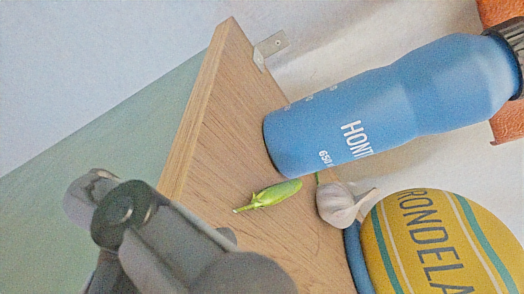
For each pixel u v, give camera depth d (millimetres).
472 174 481
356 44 313
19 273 216
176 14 299
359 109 205
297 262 222
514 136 294
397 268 308
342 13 289
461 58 178
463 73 176
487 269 274
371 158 464
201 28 310
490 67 172
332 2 281
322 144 222
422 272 290
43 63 358
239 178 187
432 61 187
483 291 270
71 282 166
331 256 307
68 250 195
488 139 415
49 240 225
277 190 188
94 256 170
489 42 180
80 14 306
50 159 420
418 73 190
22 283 202
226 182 171
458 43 183
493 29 186
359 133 209
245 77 263
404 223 320
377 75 208
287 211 241
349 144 216
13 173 521
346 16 291
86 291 56
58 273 182
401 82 196
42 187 342
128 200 50
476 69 173
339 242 356
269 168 238
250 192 194
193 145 157
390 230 327
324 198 300
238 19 300
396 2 278
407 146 436
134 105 343
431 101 187
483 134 408
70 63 355
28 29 324
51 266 194
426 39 305
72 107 414
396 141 210
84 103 406
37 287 186
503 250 286
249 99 252
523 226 606
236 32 285
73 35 325
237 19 300
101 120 393
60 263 189
